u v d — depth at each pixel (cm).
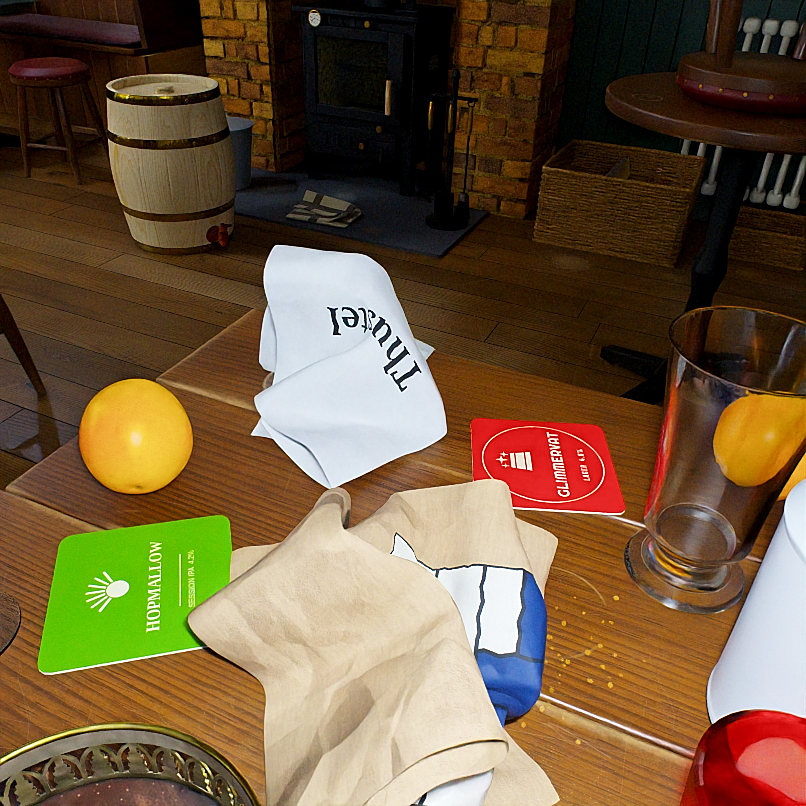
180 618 37.3
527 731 33.0
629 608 39.0
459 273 251.8
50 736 27.1
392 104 291.7
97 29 340.2
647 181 293.4
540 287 244.7
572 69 296.2
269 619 32.2
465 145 291.3
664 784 31.2
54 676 34.5
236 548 41.7
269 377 56.6
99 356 198.8
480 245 273.3
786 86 133.1
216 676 34.8
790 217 278.5
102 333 209.3
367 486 46.5
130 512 43.8
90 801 28.3
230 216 262.6
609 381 197.0
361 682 30.4
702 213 301.8
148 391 42.9
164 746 27.9
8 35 353.4
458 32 271.1
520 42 264.1
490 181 294.5
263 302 228.7
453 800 27.3
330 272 49.7
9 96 375.3
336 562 30.8
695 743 32.8
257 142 331.5
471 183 298.5
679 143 293.3
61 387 185.8
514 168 287.5
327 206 289.3
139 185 240.5
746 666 29.9
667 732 33.2
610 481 47.4
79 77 300.4
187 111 232.3
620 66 288.4
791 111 137.2
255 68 313.6
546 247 273.9
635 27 279.7
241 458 48.4
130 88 245.6
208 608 33.4
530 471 48.0
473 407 54.2
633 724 33.5
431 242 270.9
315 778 27.9
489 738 24.6
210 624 33.3
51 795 28.4
